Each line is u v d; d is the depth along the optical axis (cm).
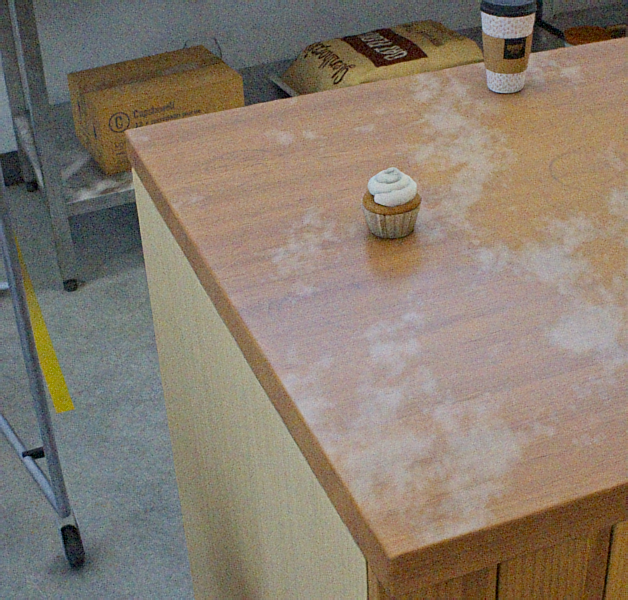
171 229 120.4
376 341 95.9
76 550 199.7
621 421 85.3
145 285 283.6
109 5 320.5
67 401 245.5
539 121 130.8
